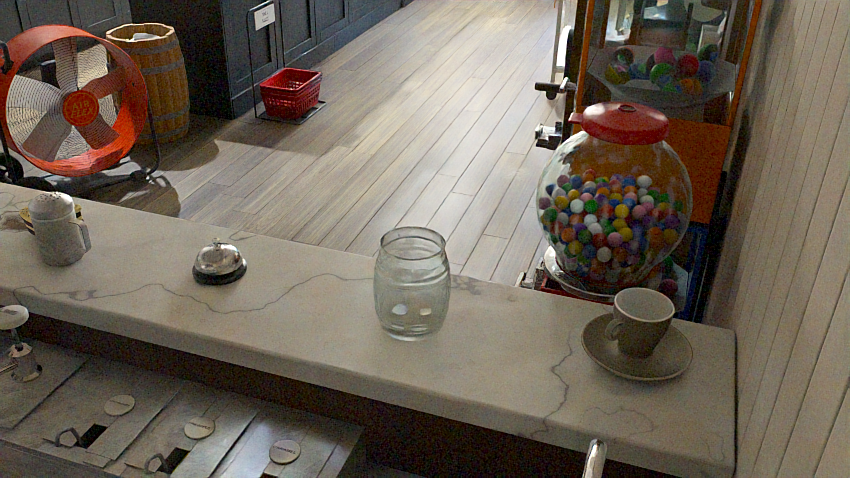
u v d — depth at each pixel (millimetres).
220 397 1143
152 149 4198
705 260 1941
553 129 2279
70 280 1225
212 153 4171
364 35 6101
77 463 1031
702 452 940
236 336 1113
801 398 669
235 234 1357
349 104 4828
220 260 1214
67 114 3501
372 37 6059
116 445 1053
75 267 1257
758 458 810
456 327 1142
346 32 5845
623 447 961
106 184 3742
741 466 902
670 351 1087
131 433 1072
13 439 1064
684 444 951
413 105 4836
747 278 1158
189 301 1184
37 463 1063
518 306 1191
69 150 4165
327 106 4791
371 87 5097
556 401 1011
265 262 1282
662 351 1086
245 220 3559
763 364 885
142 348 1174
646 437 959
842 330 580
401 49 5812
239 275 1232
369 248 3372
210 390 1156
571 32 2245
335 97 4926
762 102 1411
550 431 986
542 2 7110
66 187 3703
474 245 3412
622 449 963
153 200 3705
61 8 5353
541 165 4128
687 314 1735
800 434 648
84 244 1318
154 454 984
